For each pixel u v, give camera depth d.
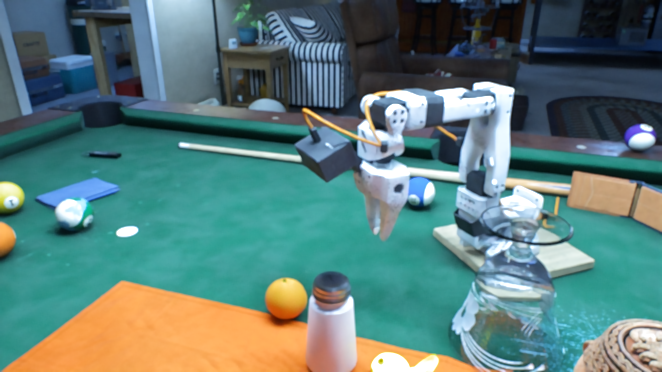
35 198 0.947
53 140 1.289
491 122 0.630
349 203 0.932
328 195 0.966
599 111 4.451
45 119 1.314
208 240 0.806
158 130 1.370
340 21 5.589
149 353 0.566
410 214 0.889
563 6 8.136
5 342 0.587
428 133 1.192
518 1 6.692
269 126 1.254
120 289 0.681
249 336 0.591
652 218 0.830
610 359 0.423
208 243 0.797
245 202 0.938
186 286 0.688
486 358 0.532
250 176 1.058
